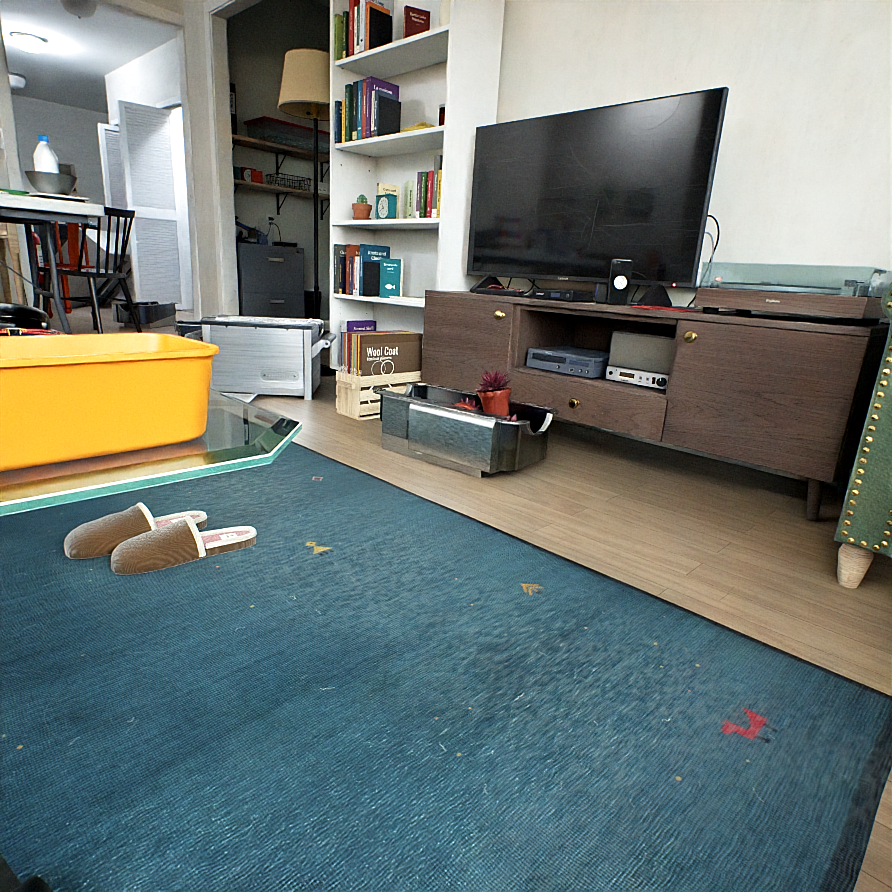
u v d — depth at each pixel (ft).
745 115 6.074
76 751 2.276
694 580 3.955
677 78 6.470
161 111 20.076
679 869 1.941
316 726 2.472
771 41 5.814
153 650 2.888
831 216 5.708
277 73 15.471
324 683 2.731
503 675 2.859
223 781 2.184
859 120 5.441
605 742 2.479
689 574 4.035
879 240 5.483
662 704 2.725
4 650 2.823
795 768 2.381
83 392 1.243
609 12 6.866
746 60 5.988
